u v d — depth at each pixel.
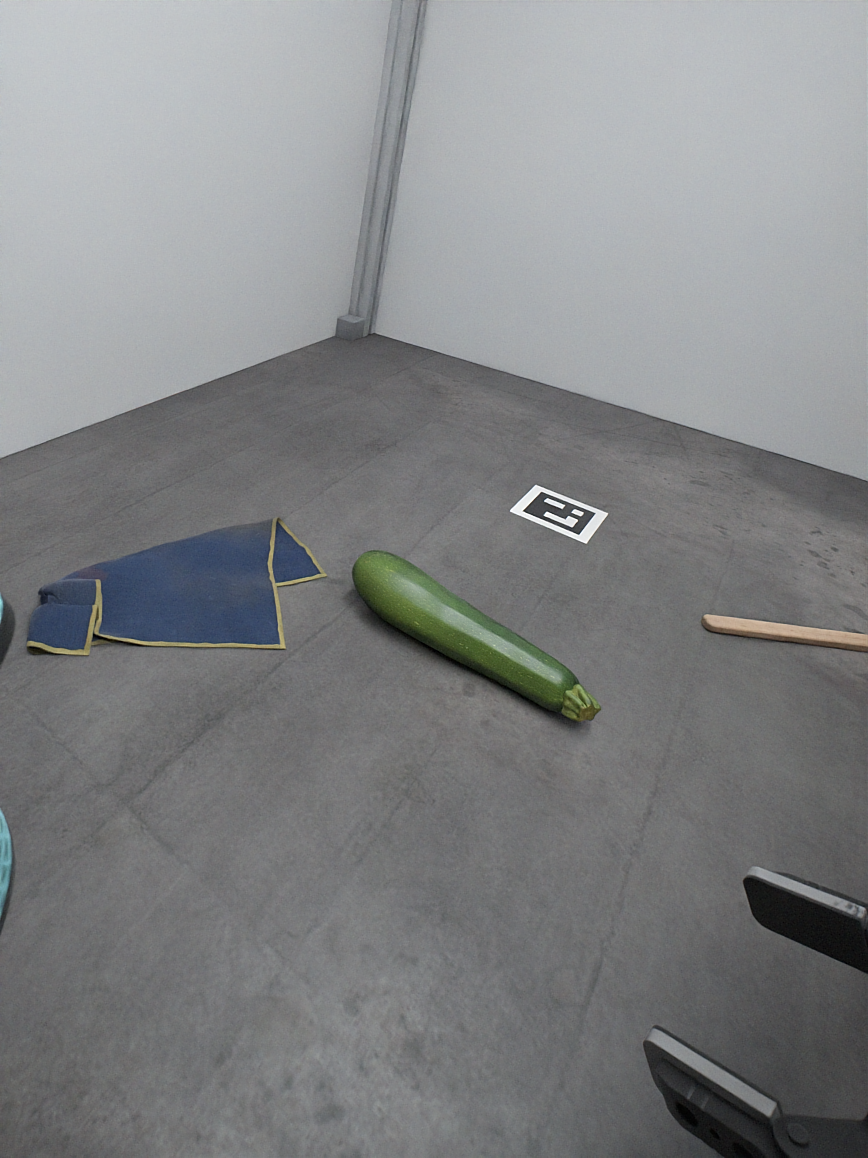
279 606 0.578
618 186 0.972
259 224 0.991
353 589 0.610
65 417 0.826
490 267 1.120
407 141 1.151
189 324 0.944
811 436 0.908
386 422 0.935
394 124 1.116
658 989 0.346
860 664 0.572
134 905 0.363
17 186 0.681
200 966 0.340
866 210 0.814
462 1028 0.325
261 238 1.005
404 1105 0.299
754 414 0.942
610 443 0.928
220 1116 0.291
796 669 0.561
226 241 0.947
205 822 0.407
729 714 0.512
